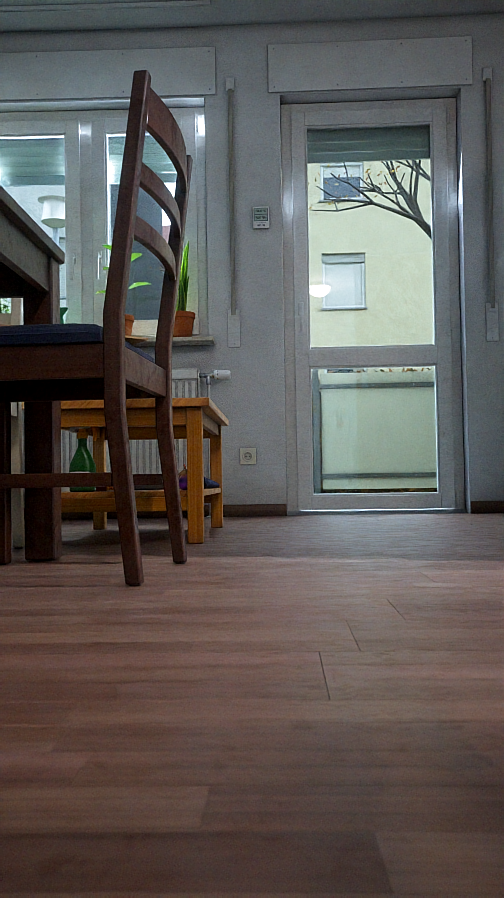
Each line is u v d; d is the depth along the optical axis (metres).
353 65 4.250
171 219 1.733
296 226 4.321
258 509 4.176
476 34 4.243
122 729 0.617
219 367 4.225
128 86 4.291
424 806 0.465
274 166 4.256
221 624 1.056
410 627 1.016
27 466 1.957
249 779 0.510
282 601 1.247
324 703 0.678
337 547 2.213
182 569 1.722
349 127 4.347
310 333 4.307
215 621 1.079
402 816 0.452
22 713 0.665
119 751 0.567
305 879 0.383
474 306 4.188
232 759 0.547
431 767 0.527
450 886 0.376
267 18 4.238
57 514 1.979
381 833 0.431
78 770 0.532
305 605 1.204
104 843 0.425
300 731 0.605
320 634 0.978
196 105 4.372
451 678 0.757
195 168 4.354
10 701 0.703
